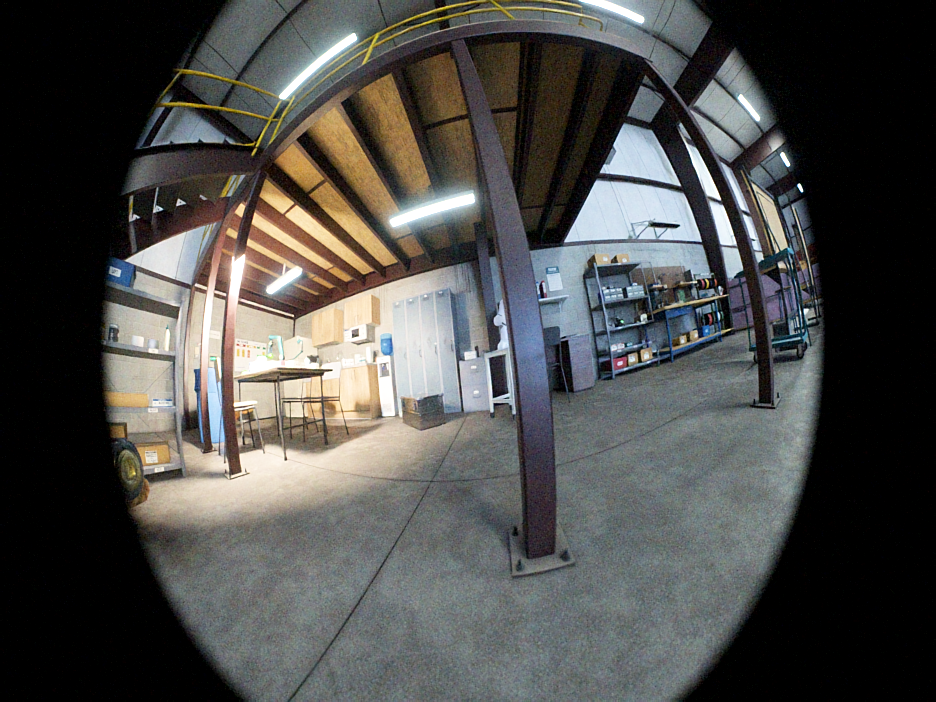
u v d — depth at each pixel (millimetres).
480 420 2457
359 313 3881
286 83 1936
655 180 3372
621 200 3690
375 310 4013
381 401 3580
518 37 728
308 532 549
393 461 1431
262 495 686
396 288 4187
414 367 3462
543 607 291
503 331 2499
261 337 3547
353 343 3943
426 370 3422
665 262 3208
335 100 927
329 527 617
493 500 823
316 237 2690
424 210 2370
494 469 1134
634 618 157
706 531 187
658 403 1201
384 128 1532
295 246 2658
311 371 1704
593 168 1997
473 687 145
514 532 567
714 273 2724
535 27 674
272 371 1292
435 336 3453
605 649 135
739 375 693
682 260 3096
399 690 130
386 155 1845
